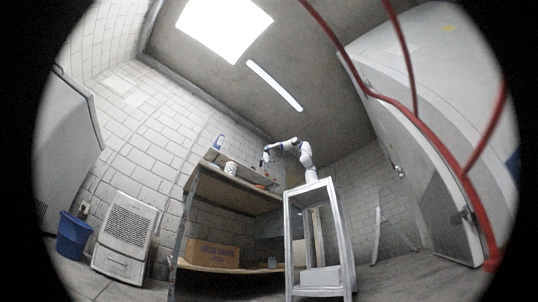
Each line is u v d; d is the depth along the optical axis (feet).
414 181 3.018
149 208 1.994
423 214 2.797
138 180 2.707
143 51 3.591
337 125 8.403
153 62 3.852
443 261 1.222
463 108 0.691
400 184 6.484
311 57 5.188
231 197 3.968
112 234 1.162
